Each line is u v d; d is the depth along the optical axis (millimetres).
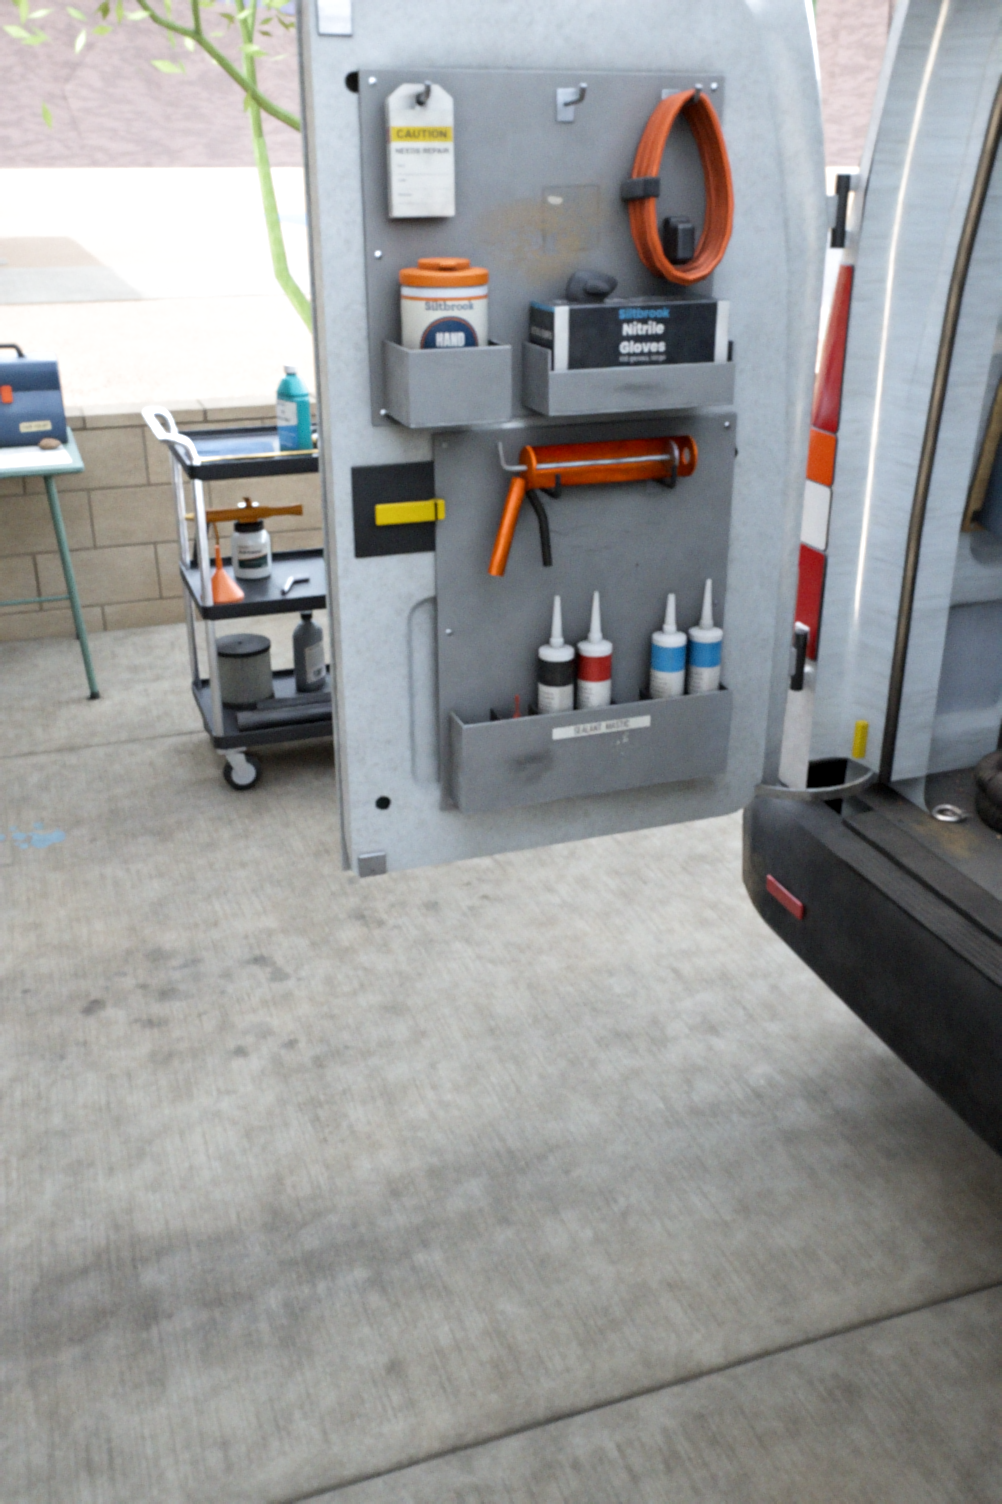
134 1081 2486
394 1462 1764
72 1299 2013
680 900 3085
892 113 1840
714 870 3214
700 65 1696
